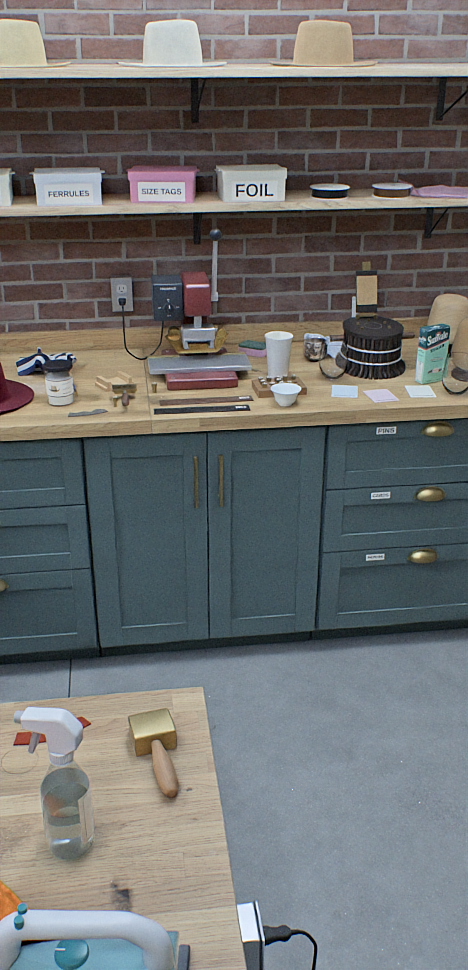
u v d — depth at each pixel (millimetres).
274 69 2409
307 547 2796
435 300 3003
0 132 2739
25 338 3018
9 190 2635
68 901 1224
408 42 2773
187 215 2923
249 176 2689
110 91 2725
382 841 2297
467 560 2909
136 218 2907
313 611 2911
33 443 2520
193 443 2584
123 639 2864
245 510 2716
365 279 2898
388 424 2638
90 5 2613
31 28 2398
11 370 2881
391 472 2713
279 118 2822
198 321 2765
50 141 2765
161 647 2995
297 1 2680
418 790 2453
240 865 2230
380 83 2817
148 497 2653
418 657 2979
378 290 3123
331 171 2919
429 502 2789
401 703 2773
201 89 2525
